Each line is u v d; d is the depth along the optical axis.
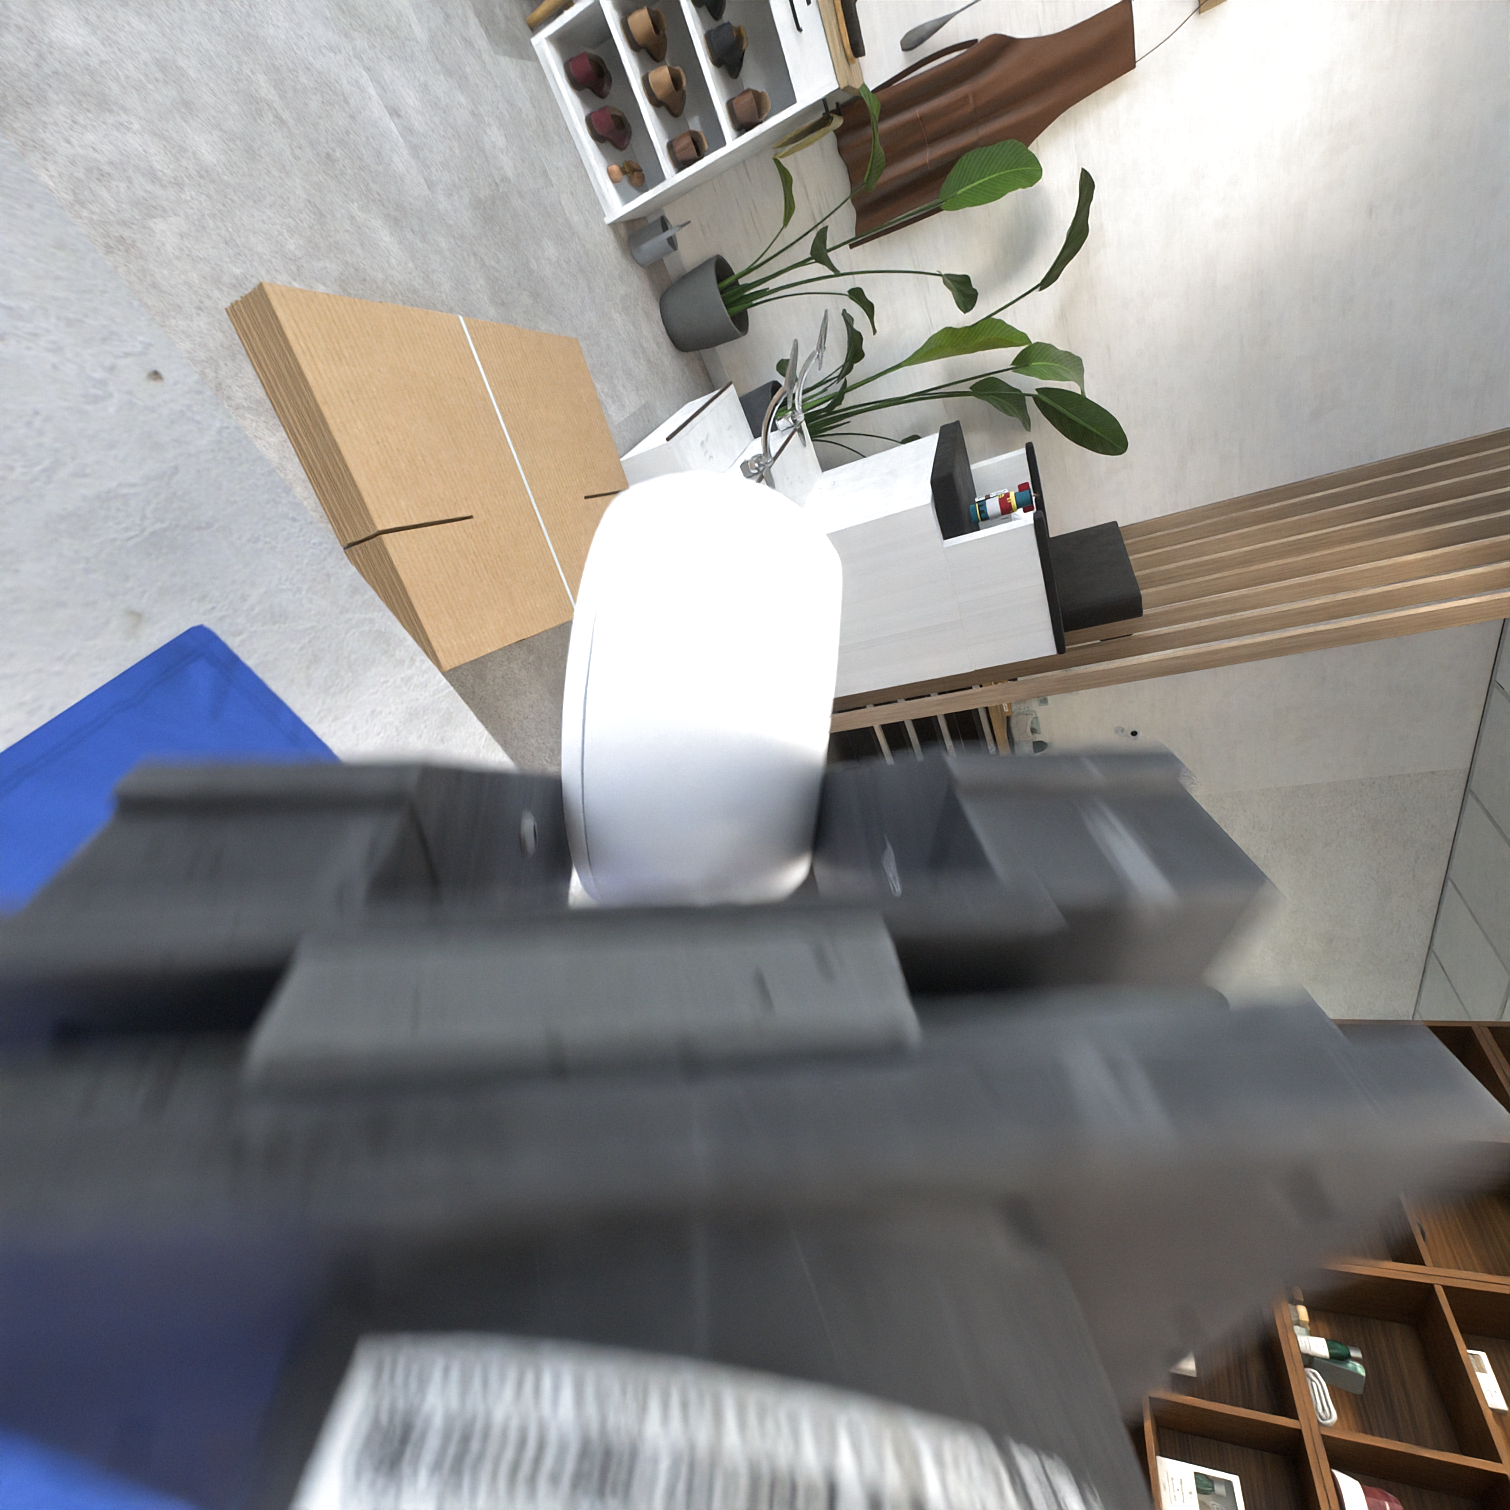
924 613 2.152
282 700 0.354
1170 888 0.060
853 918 0.050
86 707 0.284
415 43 1.608
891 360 2.629
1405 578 2.037
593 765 0.126
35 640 0.274
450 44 1.714
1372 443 2.434
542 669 1.683
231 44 1.210
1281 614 2.054
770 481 2.092
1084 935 0.061
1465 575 1.873
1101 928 0.061
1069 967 0.064
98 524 0.298
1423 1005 4.010
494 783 0.089
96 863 0.056
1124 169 2.143
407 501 1.277
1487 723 2.910
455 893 0.074
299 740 0.359
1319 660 2.962
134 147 1.049
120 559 0.303
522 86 1.957
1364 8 1.837
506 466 1.525
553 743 1.679
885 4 2.042
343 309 1.215
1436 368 2.265
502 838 0.093
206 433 0.341
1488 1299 1.710
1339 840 3.517
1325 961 4.076
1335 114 1.968
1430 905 3.638
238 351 1.144
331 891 0.055
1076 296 2.371
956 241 2.354
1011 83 2.034
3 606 0.267
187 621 0.322
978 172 2.098
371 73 1.479
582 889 0.535
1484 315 2.158
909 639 2.223
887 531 2.014
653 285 2.491
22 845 0.262
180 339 1.068
